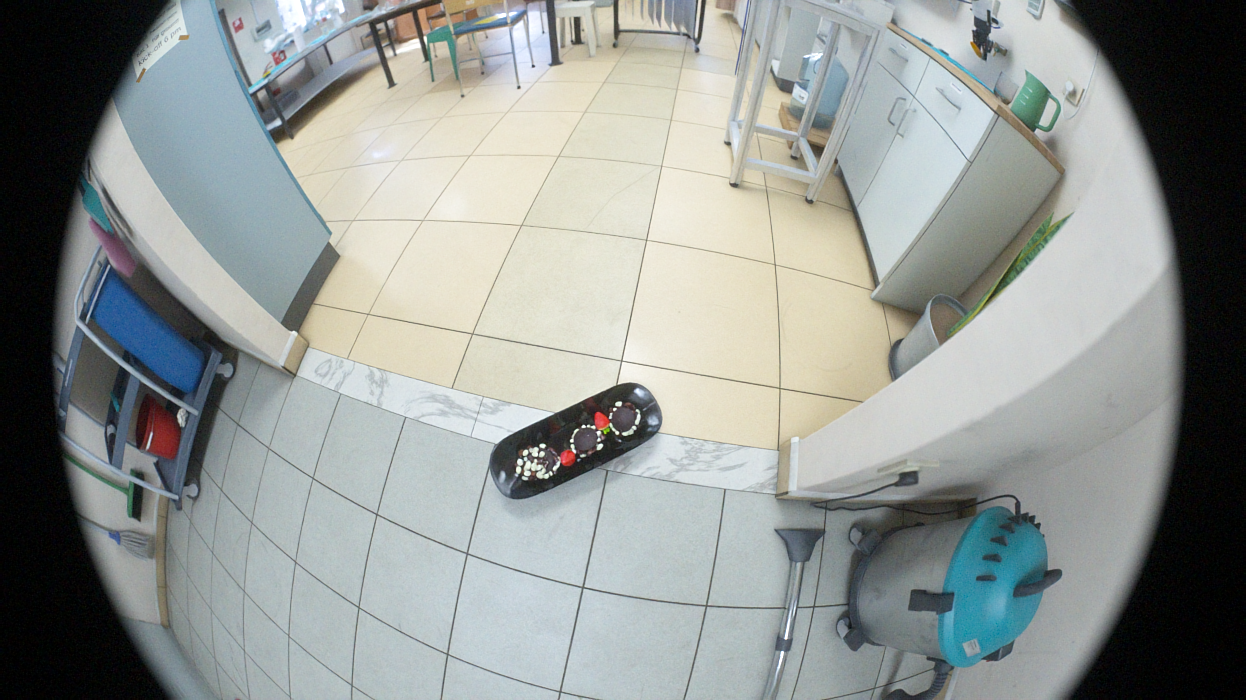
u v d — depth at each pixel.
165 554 0.469
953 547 0.395
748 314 1.078
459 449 0.887
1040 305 0.180
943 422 0.330
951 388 0.325
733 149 1.309
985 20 0.333
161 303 0.651
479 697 0.576
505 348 1.023
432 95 1.953
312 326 1.066
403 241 1.240
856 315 1.084
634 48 2.255
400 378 0.976
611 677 0.626
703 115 1.665
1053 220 0.432
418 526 0.785
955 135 0.563
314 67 2.602
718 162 1.446
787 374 0.986
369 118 1.906
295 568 0.670
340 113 2.097
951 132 0.577
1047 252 0.164
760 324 1.062
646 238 1.219
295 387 0.951
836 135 1.025
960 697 0.324
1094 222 0.086
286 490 0.783
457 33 1.489
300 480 0.805
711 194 1.336
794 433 0.906
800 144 1.374
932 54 0.541
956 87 0.495
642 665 0.642
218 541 0.629
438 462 0.868
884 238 1.008
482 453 0.884
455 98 1.873
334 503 0.788
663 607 0.714
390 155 1.577
